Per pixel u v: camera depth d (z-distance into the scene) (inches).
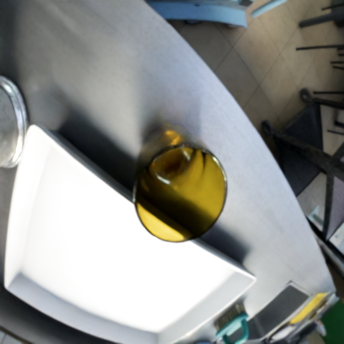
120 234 8.75
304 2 34.23
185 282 11.21
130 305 11.46
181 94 6.96
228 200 9.31
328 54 41.38
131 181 7.95
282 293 28.17
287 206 10.63
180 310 12.79
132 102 6.75
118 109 6.74
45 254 8.55
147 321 12.86
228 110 7.52
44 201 7.35
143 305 11.67
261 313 29.37
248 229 10.54
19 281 8.62
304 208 65.65
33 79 5.48
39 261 8.70
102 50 5.78
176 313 12.91
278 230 11.39
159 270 10.26
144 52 6.12
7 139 4.95
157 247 9.48
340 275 84.32
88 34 5.43
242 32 36.80
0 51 4.55
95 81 6.16
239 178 8.93
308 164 46.36
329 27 37.66
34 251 8.36
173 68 6.53
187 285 11.40
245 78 41.35
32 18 4.53
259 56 39.60
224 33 36.48
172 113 7.18
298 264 14.83
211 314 11.75
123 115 6.86
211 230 9.90
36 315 10.40
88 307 11.08
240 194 9.33
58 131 6.52
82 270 9.40
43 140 5.91
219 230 10.03
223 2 27.31
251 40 37.80
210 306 12.18
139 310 11.91
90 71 5.98
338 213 30.12
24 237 7.81
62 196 7.44
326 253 82.34
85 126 6.71
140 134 7.27
